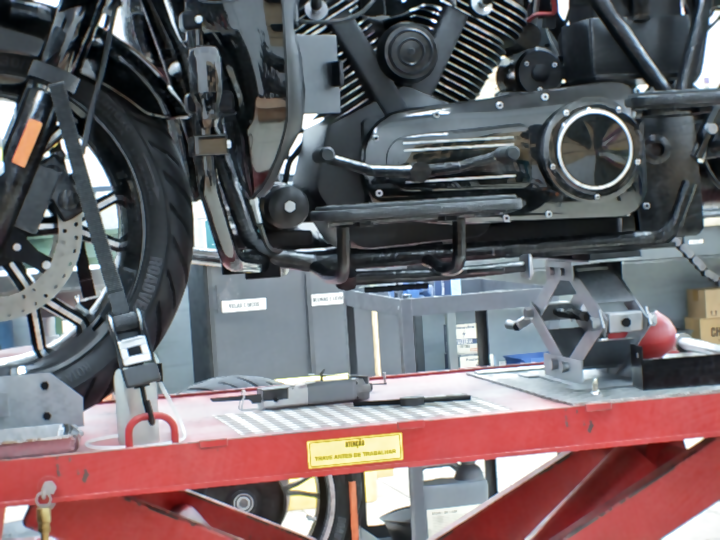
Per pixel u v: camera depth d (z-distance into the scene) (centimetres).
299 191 303.3
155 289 304.6
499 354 912.2
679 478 310.9
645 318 310.8
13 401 299.0
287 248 333.4
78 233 300.9
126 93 300.3
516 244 309.7
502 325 912.1
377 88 307.5
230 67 269.6
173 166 305.7
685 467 311.1
